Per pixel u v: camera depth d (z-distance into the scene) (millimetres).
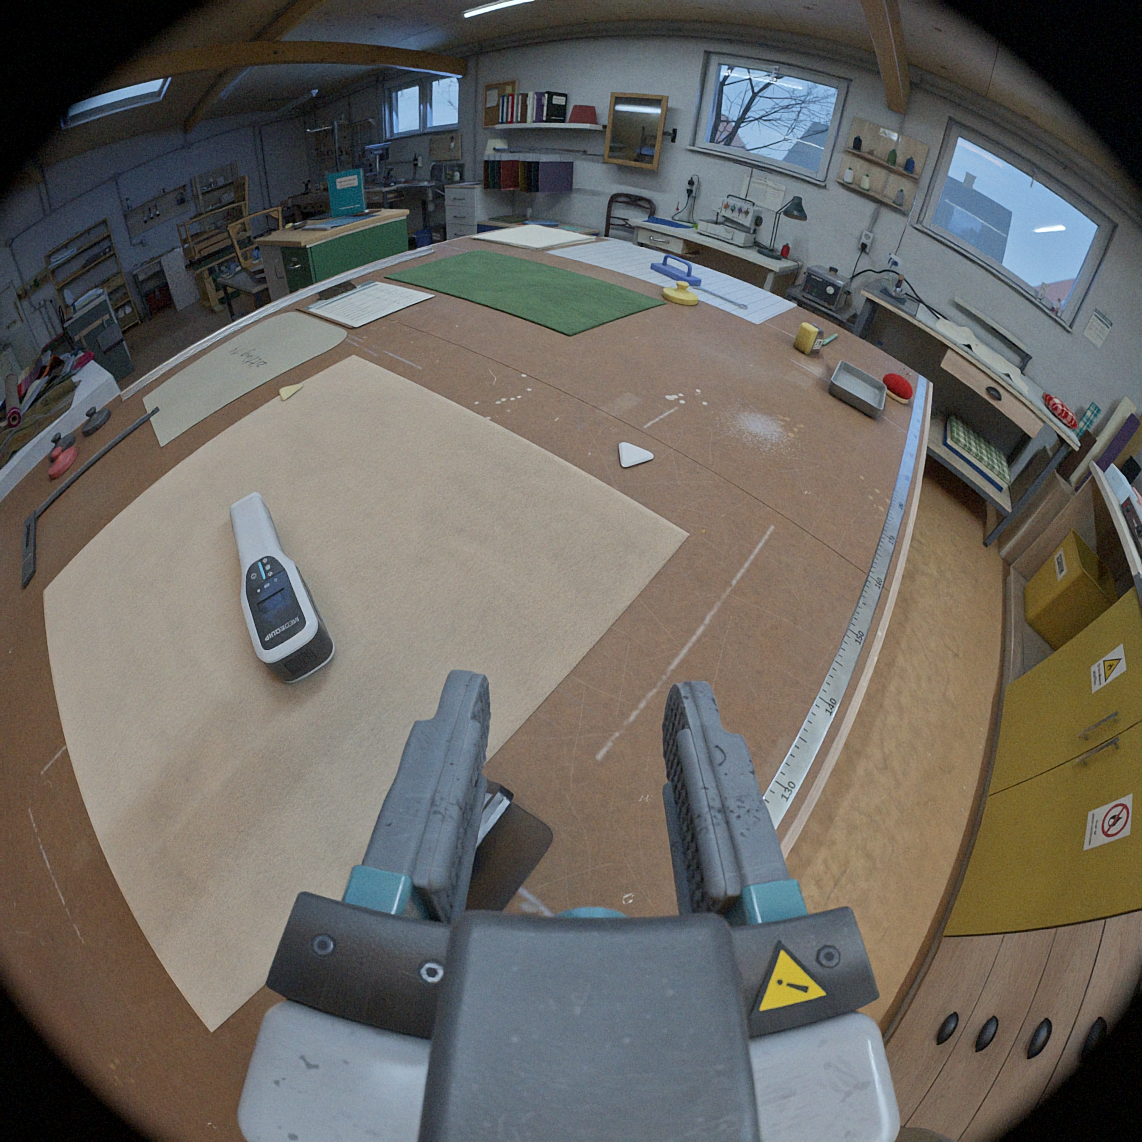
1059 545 1377
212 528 458
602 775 347
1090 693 763
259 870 265
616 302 890
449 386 642
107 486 499
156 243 3127
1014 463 1965
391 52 1620
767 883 70
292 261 1693
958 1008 510
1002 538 1929
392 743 345
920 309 1658
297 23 817
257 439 558
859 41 762
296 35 1093
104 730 295
